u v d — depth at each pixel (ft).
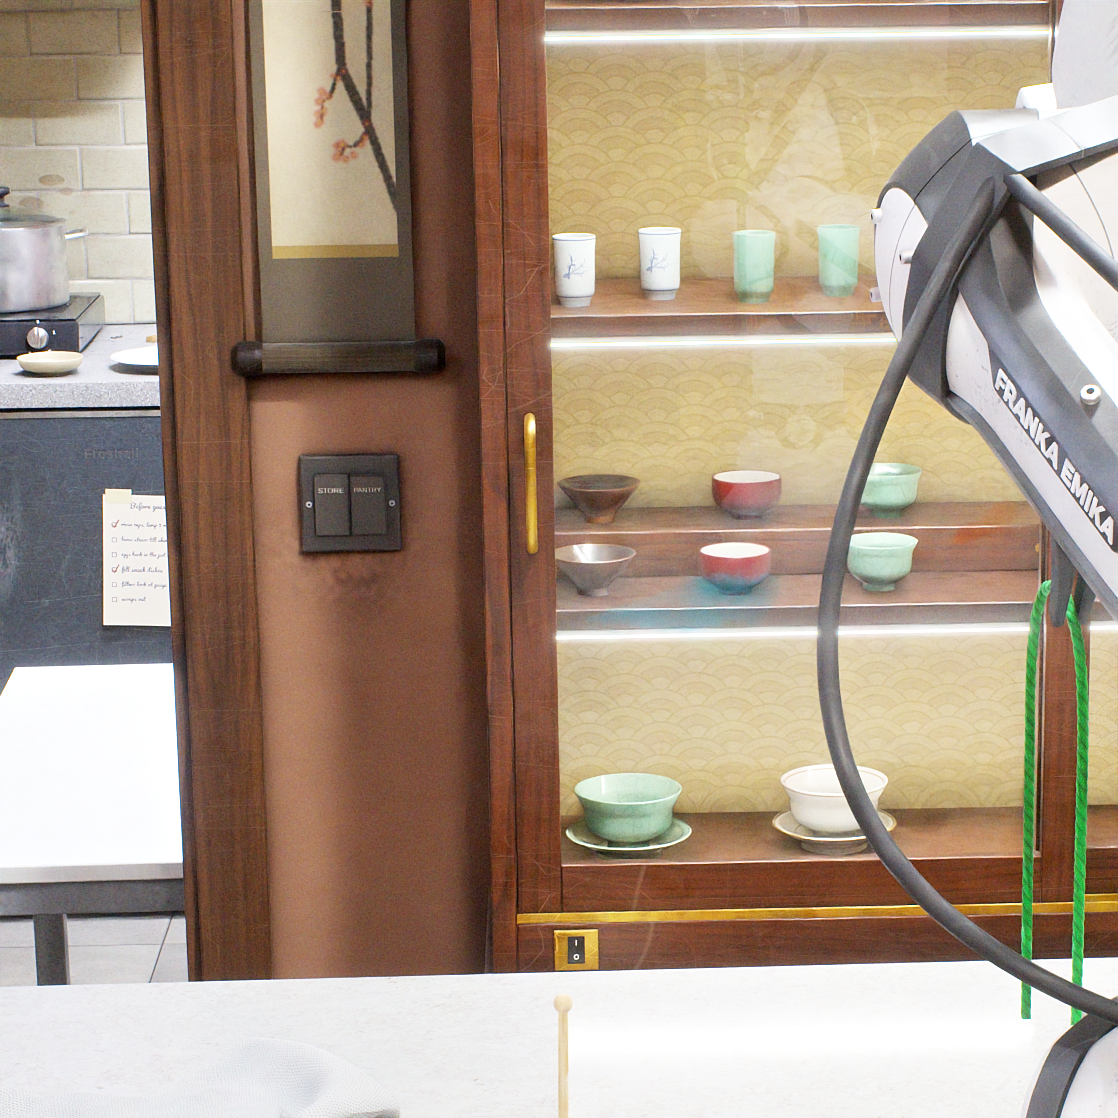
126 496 16.919
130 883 10.658
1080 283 3.447
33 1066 7.320
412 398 9.324
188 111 9.061
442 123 9.135
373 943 9.725
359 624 9.483
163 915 17.596
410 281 9.197
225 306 9.198
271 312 9.207
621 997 7.712
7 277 17.668
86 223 18.574
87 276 18.653
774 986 7.774
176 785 11.459
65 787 11.450
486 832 9.652
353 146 9.106
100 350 17.795
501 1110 7.039
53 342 17.484
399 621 9.484
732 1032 7.480
